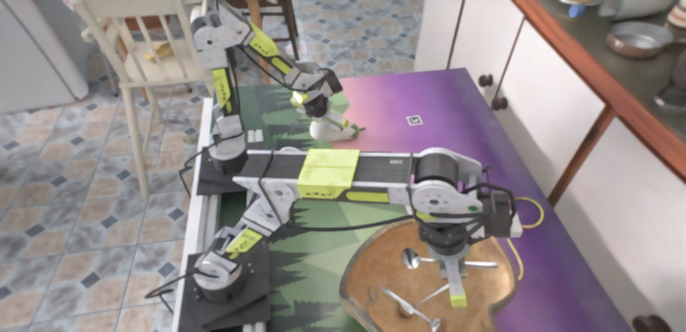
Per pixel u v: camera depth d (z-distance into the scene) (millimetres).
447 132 1312
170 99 2552
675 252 882
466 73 1531
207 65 873
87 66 2632
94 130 2355
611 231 1038
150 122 2138
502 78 1498
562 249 1024
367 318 741
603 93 976
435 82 1494
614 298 1059
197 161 1222
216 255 738
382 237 880
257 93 1443
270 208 580
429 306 906
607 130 1014
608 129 1010
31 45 2234
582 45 1041
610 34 1015
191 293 874
